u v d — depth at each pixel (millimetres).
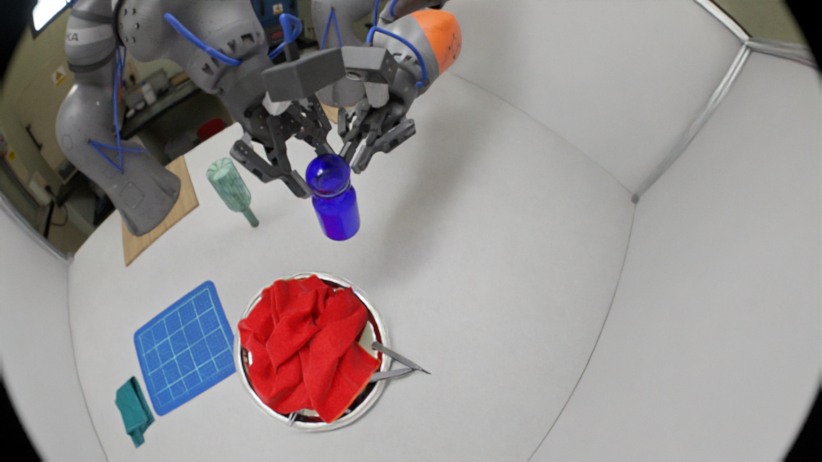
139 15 80
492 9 748
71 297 287
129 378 261
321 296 423
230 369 360
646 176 709
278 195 591
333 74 199
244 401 335
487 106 948
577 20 567
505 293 518
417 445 341
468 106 924
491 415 379
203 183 586
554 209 673
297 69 161
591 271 572
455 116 867
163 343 345
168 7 96
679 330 242
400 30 345
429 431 357
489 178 705
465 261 551
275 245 517
